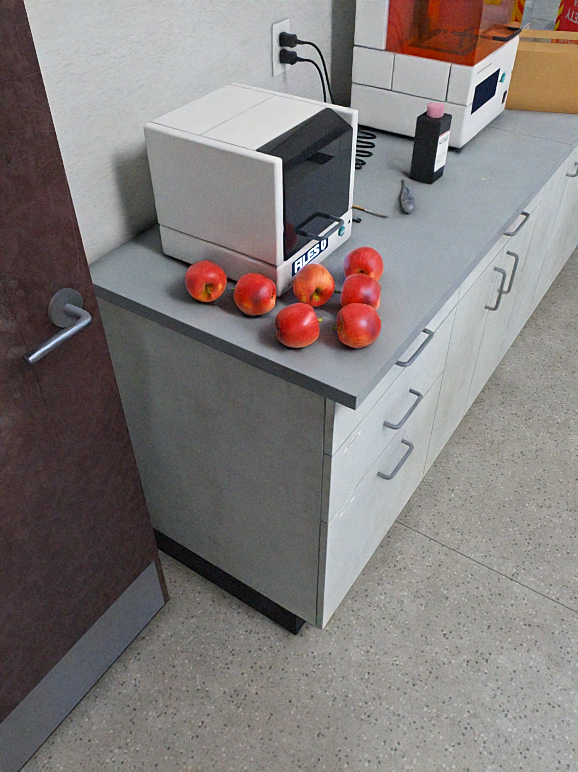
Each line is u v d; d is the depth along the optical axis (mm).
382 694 1591
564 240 2539
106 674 1632
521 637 1694
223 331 1174
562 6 2144
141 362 1363
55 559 1288
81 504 1293
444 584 1806
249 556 1596
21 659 1316
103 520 1375
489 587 1799
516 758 1485
